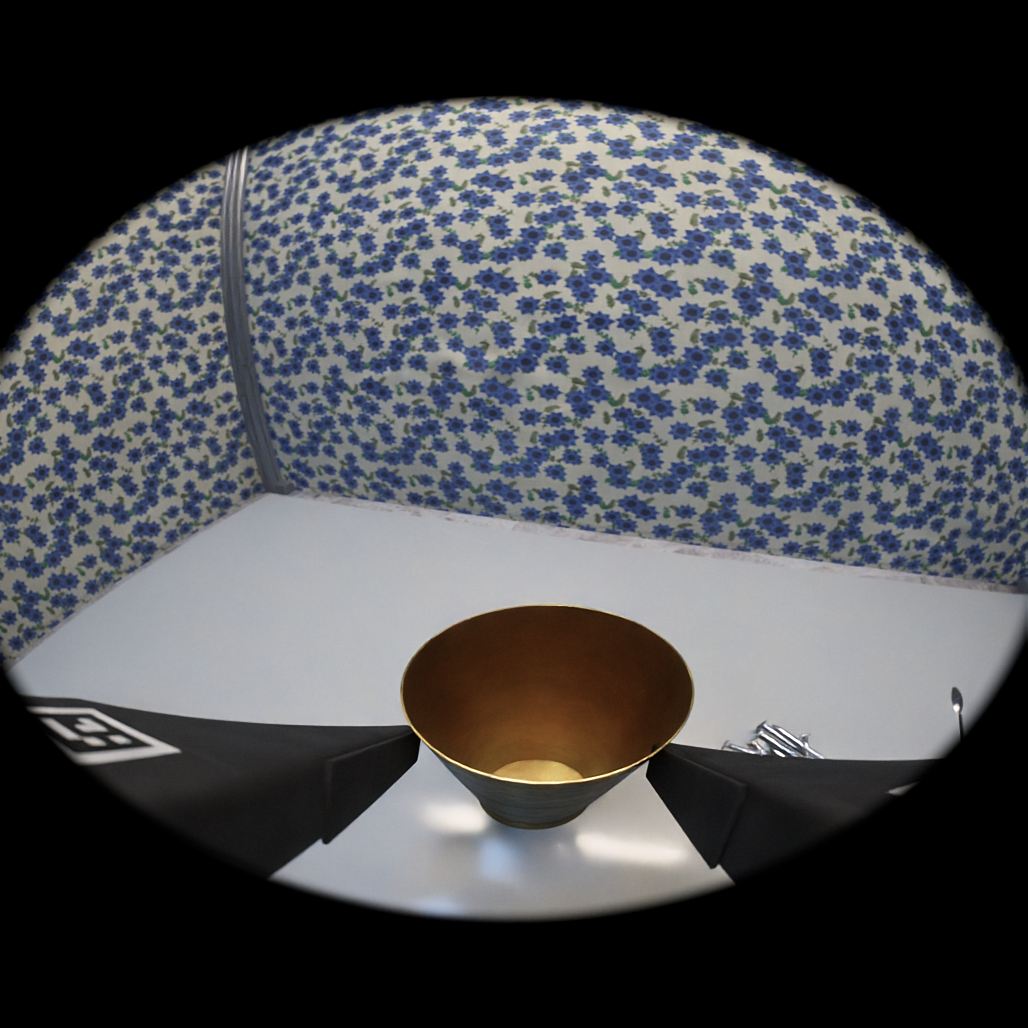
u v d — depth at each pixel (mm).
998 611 262
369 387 436
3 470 225
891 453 300
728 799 52
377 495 522
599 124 201
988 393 224
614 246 283
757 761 67
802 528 373
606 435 389
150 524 402
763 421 332
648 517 424
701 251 263
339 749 66
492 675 154
